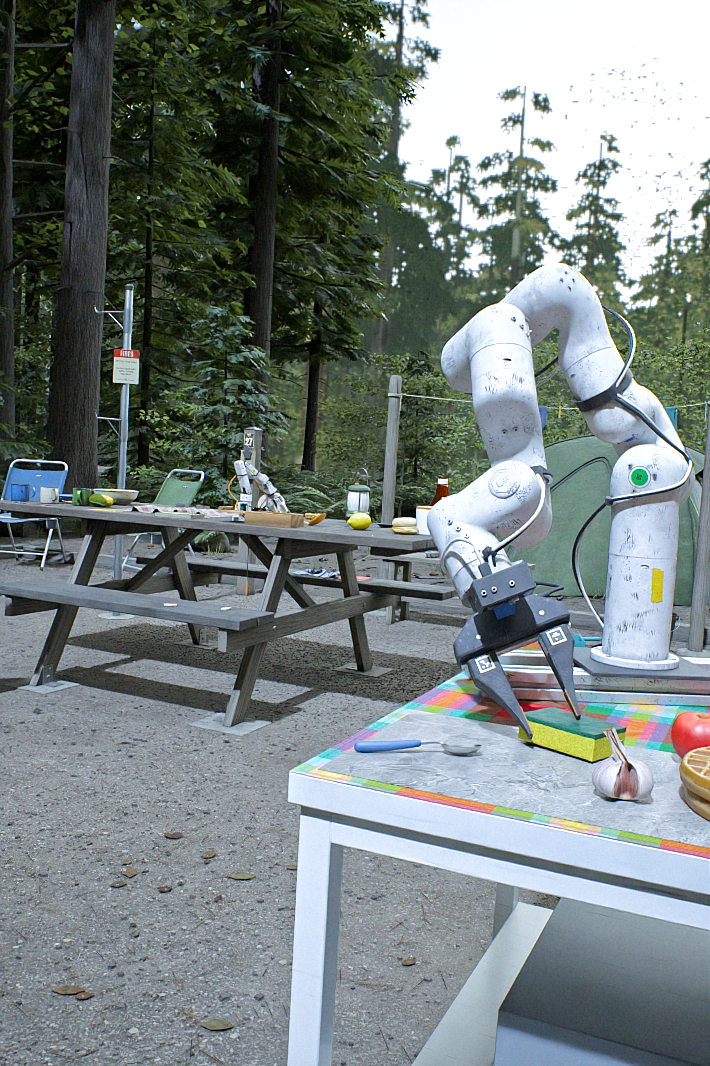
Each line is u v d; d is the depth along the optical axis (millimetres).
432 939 2044
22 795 2744
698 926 793
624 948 1199
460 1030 1328
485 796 899
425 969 1918
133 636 5179
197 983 1817
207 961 1900
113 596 3756
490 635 1099
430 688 4382
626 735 1140
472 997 1415
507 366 1231
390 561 6030
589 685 1300
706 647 5849
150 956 1898
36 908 2073
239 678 3630
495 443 1272
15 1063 1535
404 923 2110
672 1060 970
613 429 1336
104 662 4527
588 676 1292
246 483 4058
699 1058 970
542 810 869
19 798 2711
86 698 3858
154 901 2145
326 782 926
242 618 3423
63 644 4115
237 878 2283
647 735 1145
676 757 1056
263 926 2060
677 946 1210
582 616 6280
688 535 7470
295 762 3203
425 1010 1769
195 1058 1584
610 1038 1000
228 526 3836
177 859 2378
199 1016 1707
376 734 1086
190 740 3379
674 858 790
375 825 917
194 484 7229
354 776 937
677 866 789
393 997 1808
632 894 816
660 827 840
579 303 1333
